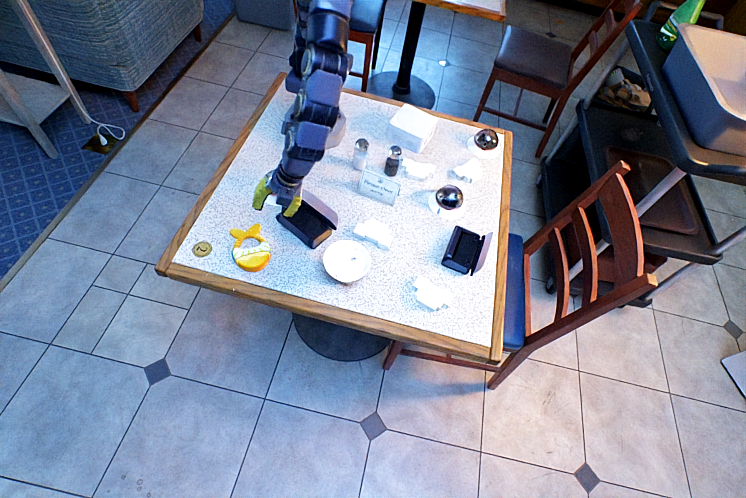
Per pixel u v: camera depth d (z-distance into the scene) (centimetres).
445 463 140.4
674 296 195.2
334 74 52.9
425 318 86.6
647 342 178.8
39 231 166.1
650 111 190.7
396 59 271.5
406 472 137.1
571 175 208.8
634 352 175.1
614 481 144.9
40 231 166.1
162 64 234.8
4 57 194.2
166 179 189.8
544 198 197.9
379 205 101.7
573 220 119.7
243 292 83.8
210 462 130.5
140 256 166.5
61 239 165.5
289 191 64.3
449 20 311.5
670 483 147.3
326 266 83.6
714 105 109.4
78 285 156.1
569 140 215.4
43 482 121.5
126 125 204.8
